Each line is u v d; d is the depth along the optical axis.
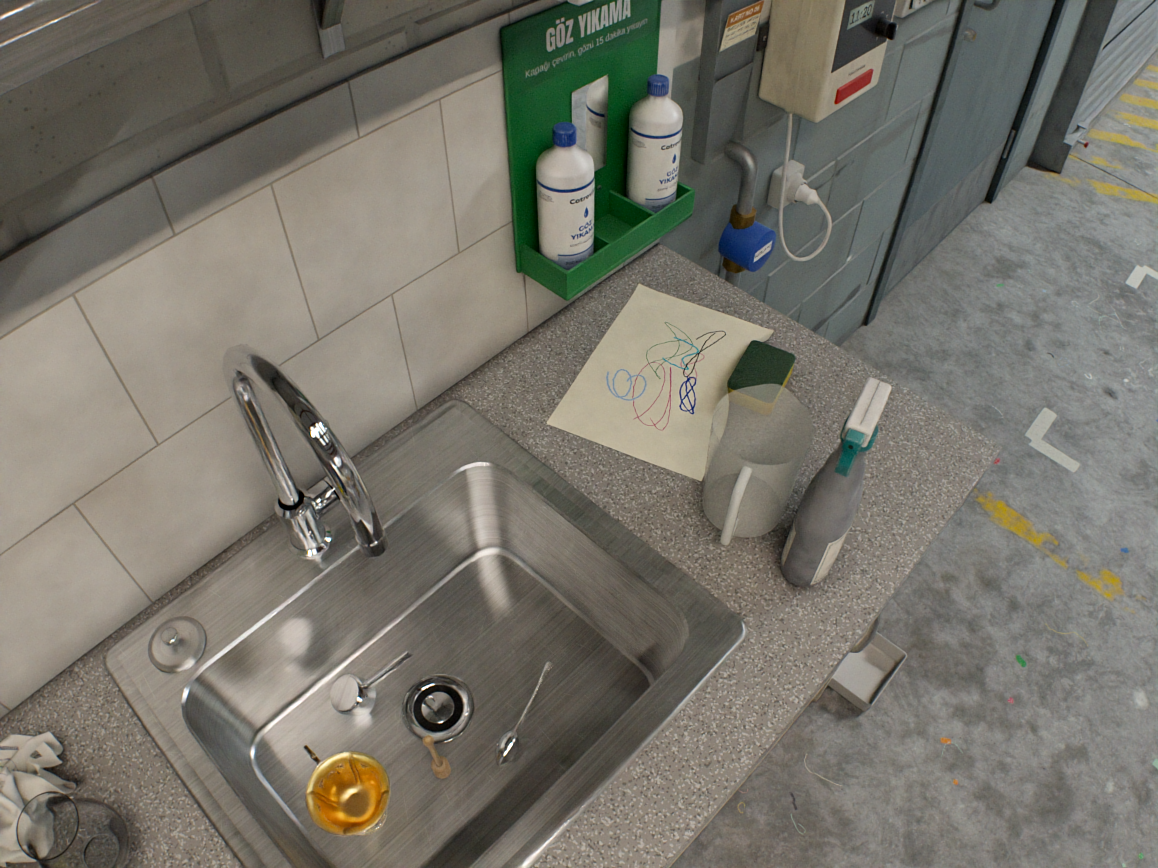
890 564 0.934
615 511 0.985
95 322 0.668
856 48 1.195
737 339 1.166
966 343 2.455
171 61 0.603
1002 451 2.189
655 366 1.132
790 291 1.881
